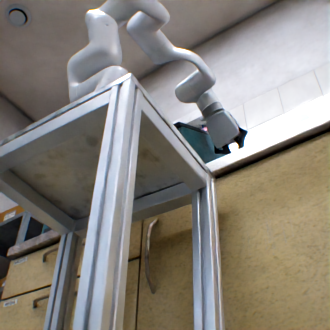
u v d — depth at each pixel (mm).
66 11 2661
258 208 858
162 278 905
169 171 877
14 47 2872
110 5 1178
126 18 1201
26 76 3064
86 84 1053
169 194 899
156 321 846
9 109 3215
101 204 541
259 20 2560
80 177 899
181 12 2655
